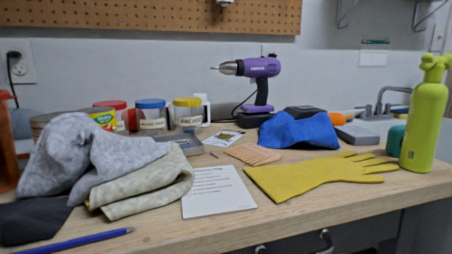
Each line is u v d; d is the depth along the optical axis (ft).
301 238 1.433
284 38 2.912
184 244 0.979
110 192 1.078
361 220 1.561
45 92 2.292
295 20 2.819
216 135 2.248
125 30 2.374
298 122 2.008
